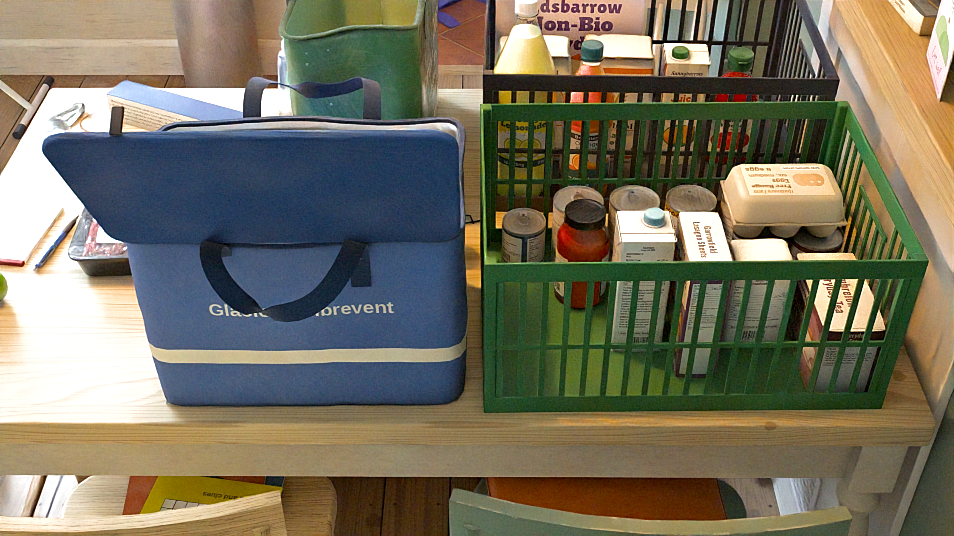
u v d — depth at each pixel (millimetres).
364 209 1210
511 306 1631
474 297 1655
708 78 1652
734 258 1494
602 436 1473
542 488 1646
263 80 1550
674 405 1471
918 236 1562
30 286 1676
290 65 1615
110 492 1758
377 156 1091
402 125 1510
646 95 1829
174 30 3571
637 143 1727
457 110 2057
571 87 1669
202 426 1465
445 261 1334
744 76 1832
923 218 1545
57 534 1173
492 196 1694
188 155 1085
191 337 1403
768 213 1536
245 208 1204
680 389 1501
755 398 1464
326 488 1763
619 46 1810
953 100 1215
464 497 1205
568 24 1855
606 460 1563
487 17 1799
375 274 1344
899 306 1366
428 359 1428
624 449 1548
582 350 1408
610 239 1672
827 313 1373
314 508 1733
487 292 1345
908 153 1576
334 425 1463
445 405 1487
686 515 1612
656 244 1437
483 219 1386
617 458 1560
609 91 1671
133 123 2012
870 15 1368
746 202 1532
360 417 1471
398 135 1060
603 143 1637
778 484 2298
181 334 1400
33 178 1892
